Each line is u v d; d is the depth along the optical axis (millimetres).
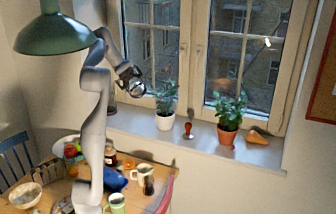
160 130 1659
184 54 1564
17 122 1942
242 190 1523
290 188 1393
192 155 1557
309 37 1303
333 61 1051
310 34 1313
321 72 1078
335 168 1251
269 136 1597
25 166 2084
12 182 2004
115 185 1445
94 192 1022
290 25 1292
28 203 1323
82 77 992
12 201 1367
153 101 1814
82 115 1780
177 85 1565
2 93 1793
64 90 1744
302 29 1299
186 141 1564
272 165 1387
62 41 966
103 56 1154
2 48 1732
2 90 1788
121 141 1741
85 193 1022
